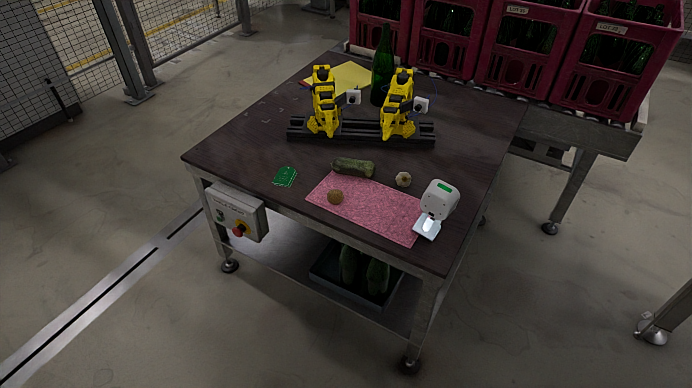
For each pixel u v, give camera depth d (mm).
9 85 2219
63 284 1773
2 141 2380
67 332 1615
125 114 2716
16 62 2206
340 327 1640
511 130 1515
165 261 1865
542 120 1662
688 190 2233
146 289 1759
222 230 1646
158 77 3073
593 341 1607
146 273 1817
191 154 1398
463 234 1152
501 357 1558
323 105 1049
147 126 2620
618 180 2287
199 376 1498
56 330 1621
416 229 1138
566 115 1597
